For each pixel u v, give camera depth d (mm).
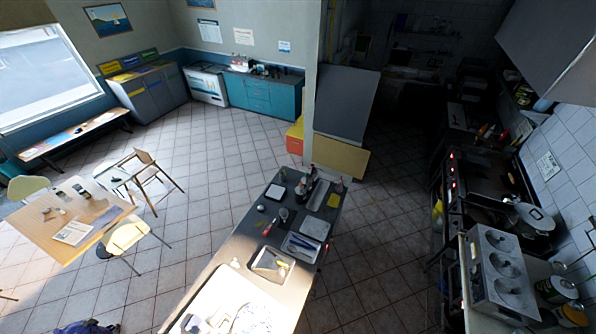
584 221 1614
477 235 1706
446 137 3195
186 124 4779
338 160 3294
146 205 3205
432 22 4058
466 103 3595
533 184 2210
